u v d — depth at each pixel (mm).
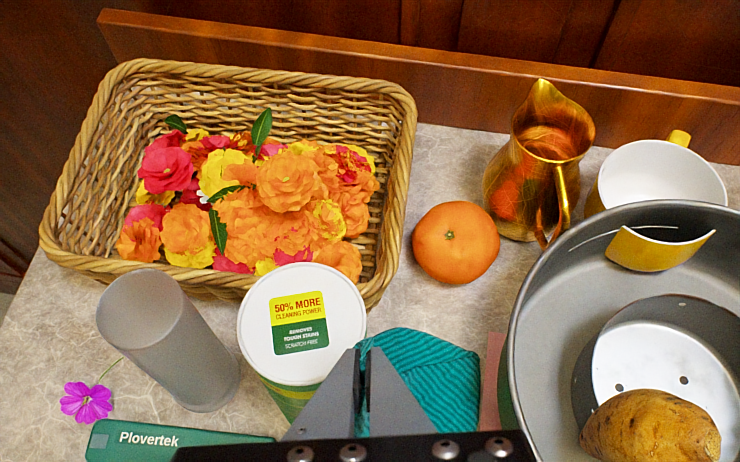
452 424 452
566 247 452
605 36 514
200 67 523
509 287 517
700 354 482
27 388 486
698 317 464
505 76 520
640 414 366
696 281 511
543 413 466
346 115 602
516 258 529
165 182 453
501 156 488
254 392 481
